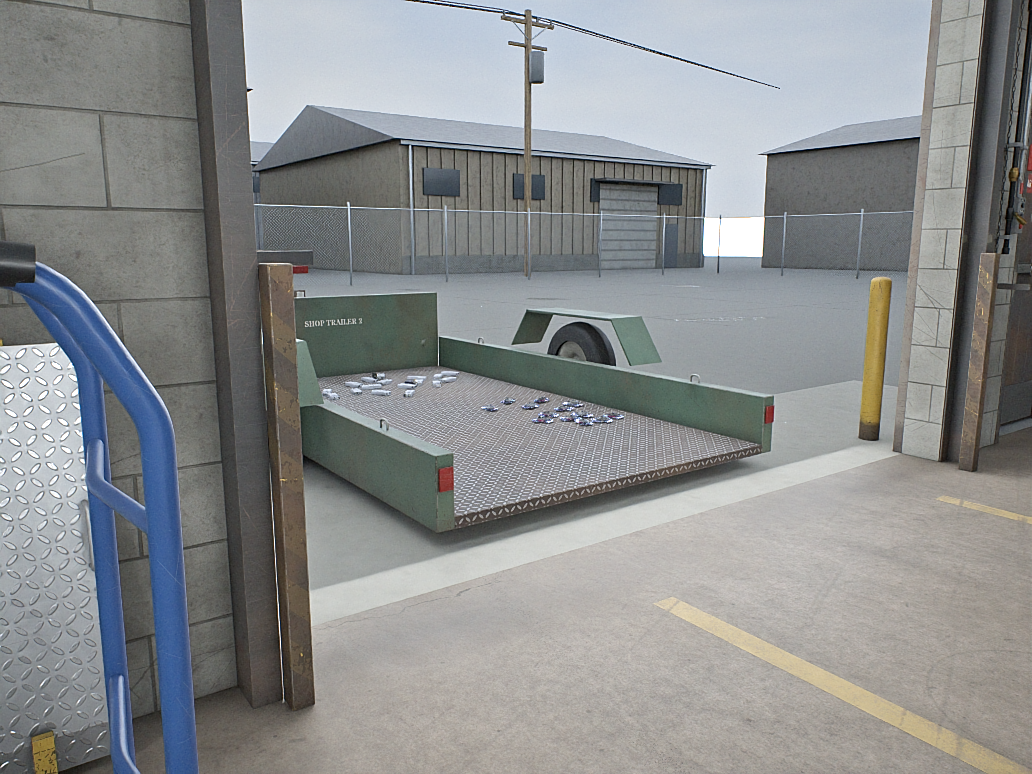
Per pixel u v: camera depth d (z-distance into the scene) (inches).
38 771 63.62
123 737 31.95
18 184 63.66
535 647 88.68
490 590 103.28
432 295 256.44
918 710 76.68
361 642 89.79
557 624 94.04
